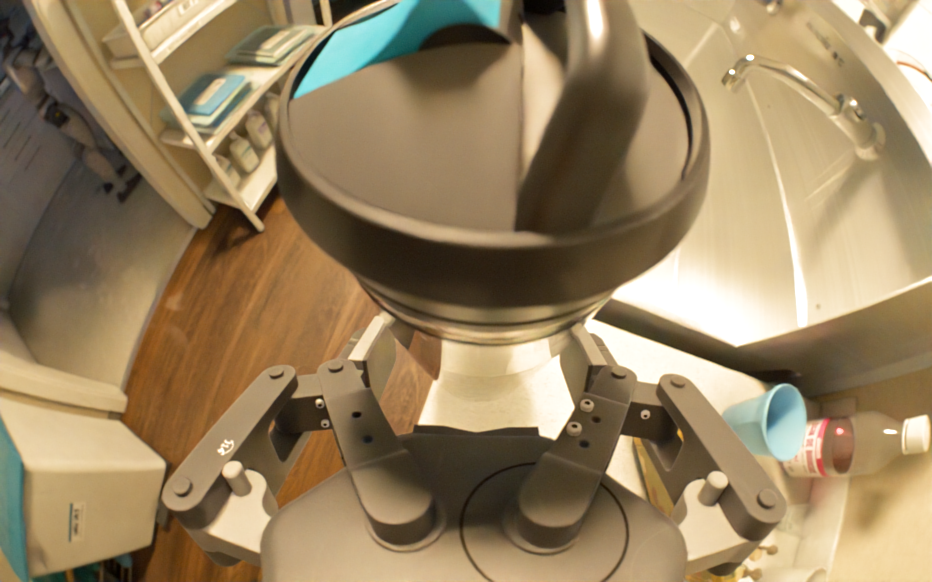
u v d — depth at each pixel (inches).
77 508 15.33
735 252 20.75
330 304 46.83
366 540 1.98
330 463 39.53
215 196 44.39
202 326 42.70
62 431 18.59
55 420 18.77
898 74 4.84
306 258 48.68
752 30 21.74
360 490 2.05
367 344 4.60
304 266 48.21
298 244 49.28
